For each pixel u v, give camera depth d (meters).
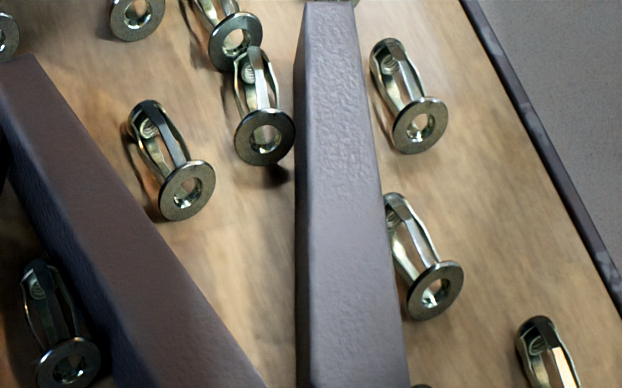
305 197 0.310
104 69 0.347
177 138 0.330
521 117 0.344
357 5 0.362
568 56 1.625
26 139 0.310
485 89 0.349
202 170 0.317
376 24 0.359
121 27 0.348
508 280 0.318
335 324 0.288
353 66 0.326
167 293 0.290
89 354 0.292
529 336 0.303
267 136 0.338
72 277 0.305
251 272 0.316
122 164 0.331
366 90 0.323
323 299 0.291
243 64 0.341
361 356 0.284
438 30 0.359
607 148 1.553
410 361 0.306
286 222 0.324
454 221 0.327
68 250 0.303
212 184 0.321
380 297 0.292
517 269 0.320
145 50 0.350
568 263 0.321
